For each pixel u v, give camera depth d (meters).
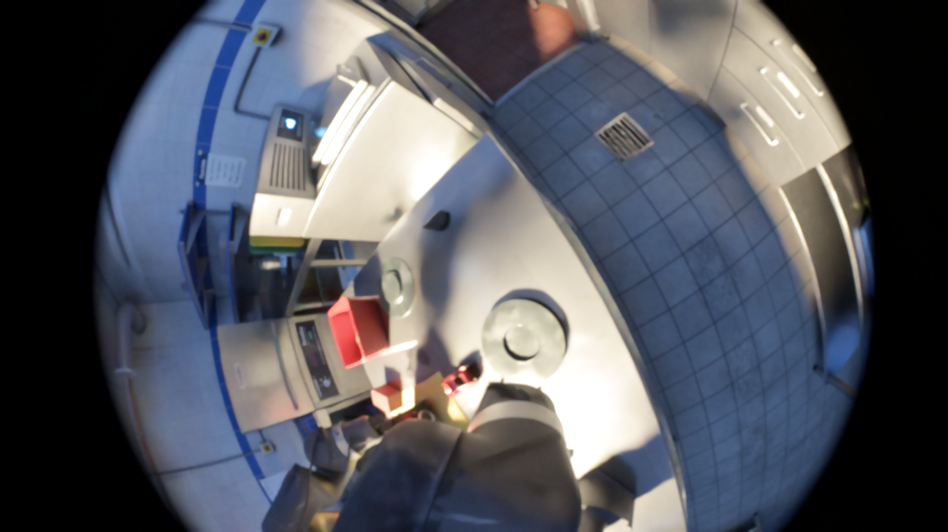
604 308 0.315
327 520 0.259
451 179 0.447
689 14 0.234
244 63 0.306
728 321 0.743
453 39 1.521
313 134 0.618
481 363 0.430
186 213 0.527
